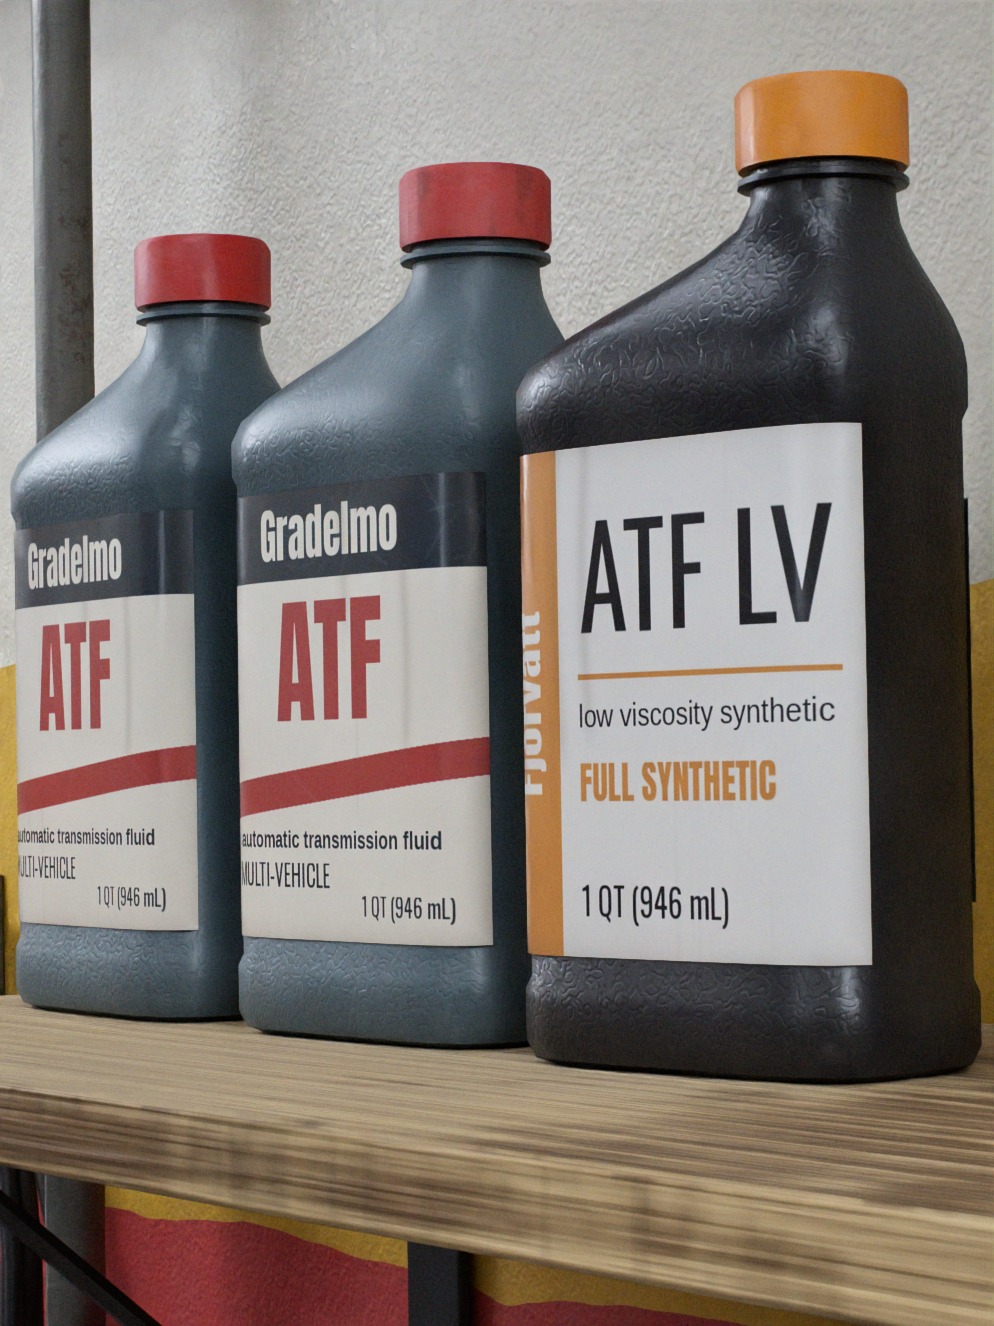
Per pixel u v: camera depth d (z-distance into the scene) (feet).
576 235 3.344
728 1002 2.358
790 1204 1.748
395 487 2.697
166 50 4.000
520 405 2.532
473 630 2.656
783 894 2.330
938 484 2.385
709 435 2.381
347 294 3.679
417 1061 2.563
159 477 3.000
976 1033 2.393
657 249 3.240
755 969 2.347
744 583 2.357
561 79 3.366
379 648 2.710
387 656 2.702
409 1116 2.158
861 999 2.310
